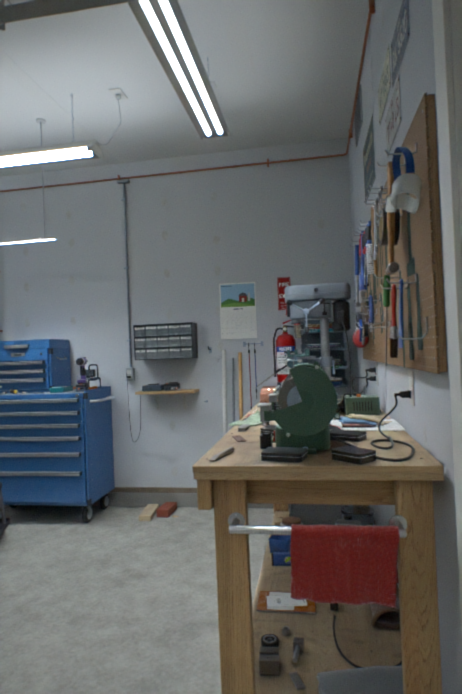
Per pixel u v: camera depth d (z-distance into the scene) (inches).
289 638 64.17
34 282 158.03
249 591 50.67
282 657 60.26
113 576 103.55
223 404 143.84
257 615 70.08
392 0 64.90
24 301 158.59
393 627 65.17
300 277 143.47
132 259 152.38
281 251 144.47
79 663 74.47
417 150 49.82
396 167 52.42
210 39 94.63
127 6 84.79
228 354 147.00
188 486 148.85
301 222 143.52
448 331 42.85
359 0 85.66
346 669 54.21
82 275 155.20
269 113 125.11
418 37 51.43
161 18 69.38
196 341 147.41
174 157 150.26
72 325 155.66
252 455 53.45
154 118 125.25
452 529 46.44
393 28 65.05
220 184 147.74
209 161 148.37
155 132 133.13
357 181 120.19
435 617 47.42
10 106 116.44
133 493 151.18
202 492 50.61
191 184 149.29
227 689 50.87
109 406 150.67
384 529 43.69
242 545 50.69
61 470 135.64
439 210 45.81
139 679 70.22
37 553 117.56
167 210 150.54
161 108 120.32
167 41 74.52
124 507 150.64
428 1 46.82
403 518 45.87
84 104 116.92
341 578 44.17
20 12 59.19
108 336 153.57
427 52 48.02
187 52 75.41
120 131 131.69
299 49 98.94
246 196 146.36
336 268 141.72
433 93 46.46
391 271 54.20
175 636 80.57
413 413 62.83
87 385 141.04
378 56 78.79
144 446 151.33
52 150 108.81
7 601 94.64
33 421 137.18
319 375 49.85
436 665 47.38
